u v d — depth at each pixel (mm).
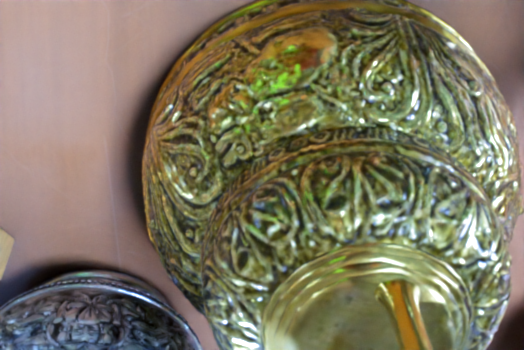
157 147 246
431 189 201
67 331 265
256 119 224
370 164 203
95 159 288
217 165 229
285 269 202
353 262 197
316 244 199
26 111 277
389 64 226
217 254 212
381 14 242
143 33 265
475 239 205
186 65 257
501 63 277
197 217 235
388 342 207
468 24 269
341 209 197
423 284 198
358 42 228
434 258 200
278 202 203
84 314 270
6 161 287
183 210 238
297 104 221
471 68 239
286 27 236
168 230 247
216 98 232
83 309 273
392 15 240
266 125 223
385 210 197
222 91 232
